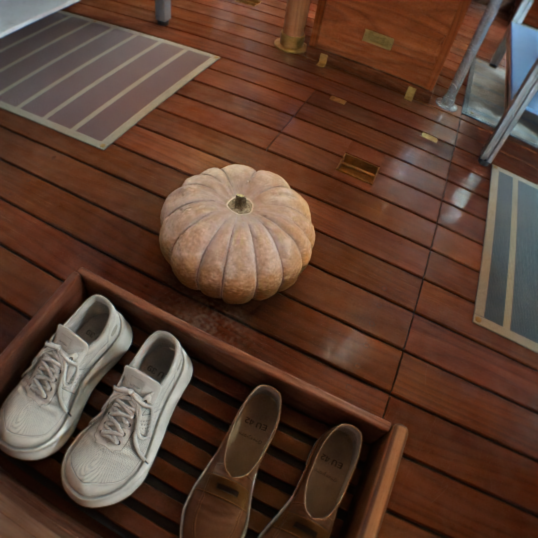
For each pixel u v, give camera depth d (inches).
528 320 37.95
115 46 58.35
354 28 56.87
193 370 29.62
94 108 48.42
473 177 50.47
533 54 57.58
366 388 32.05
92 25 62.04
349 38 58.28
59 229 37.45
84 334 28.09
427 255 41.27
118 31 61.47
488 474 28.91
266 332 33.91
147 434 24.28
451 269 40.62
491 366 34.57
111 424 23.31
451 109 59.82
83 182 41.02
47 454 23.92
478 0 100.04
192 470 26.09
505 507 27.55
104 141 44.89
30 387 24.06
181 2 71.41
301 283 37.16
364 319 35.80
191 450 26.32
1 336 30.33
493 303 38.59
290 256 31.36
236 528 22.67
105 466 22.56
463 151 53.69
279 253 31.15
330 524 22.53
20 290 32.91
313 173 46.20
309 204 43.20
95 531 23.73
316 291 36.87
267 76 57.88
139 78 53.49
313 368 32.51
